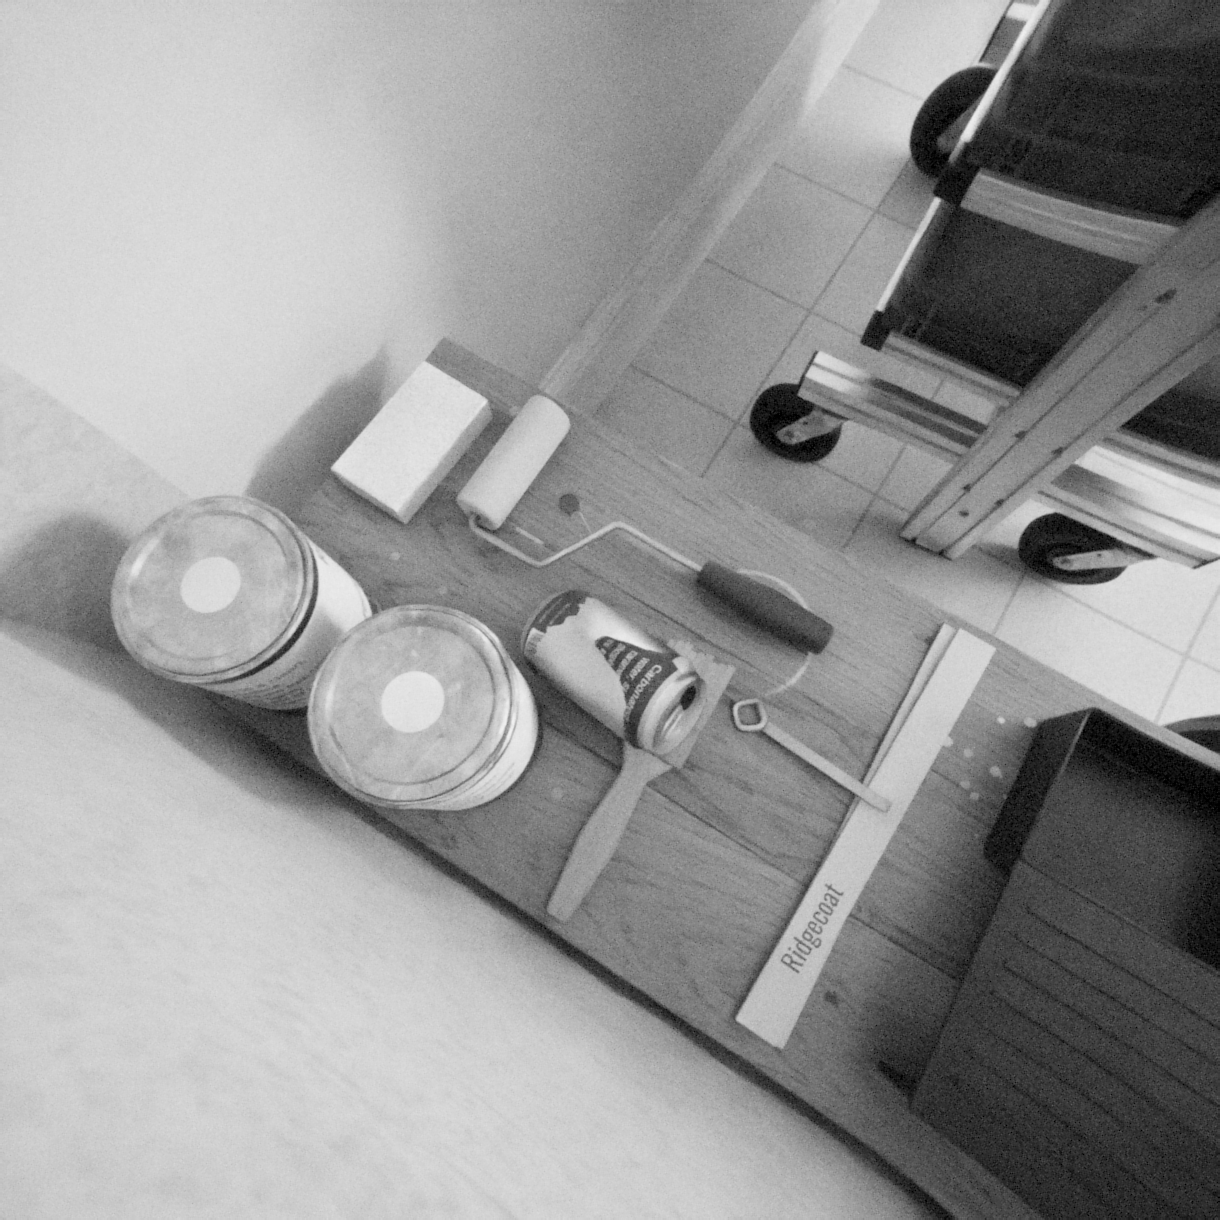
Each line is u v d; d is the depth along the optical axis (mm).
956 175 566
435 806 373
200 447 476
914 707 475
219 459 496
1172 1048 384
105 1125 131
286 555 379
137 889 205
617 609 503
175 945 189
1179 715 931
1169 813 461
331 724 357
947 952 442
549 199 686
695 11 754
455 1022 251
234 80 385
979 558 991
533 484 529
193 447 471
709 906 450
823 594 505
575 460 534
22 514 399
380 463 507
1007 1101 375
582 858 444
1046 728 465
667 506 524
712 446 1040
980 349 721
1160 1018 388
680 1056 392
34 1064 136
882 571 987
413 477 504
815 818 464
